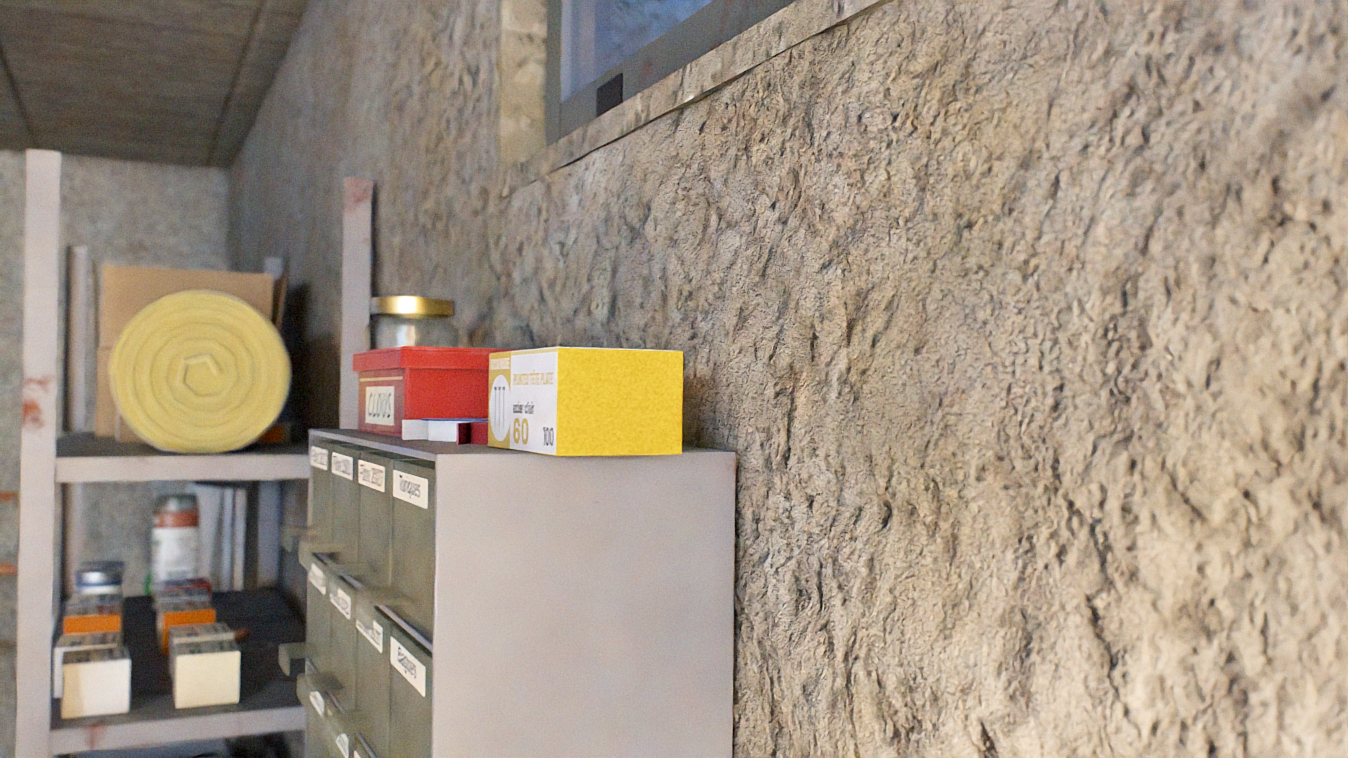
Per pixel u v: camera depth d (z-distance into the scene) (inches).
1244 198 13.54
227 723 57.11
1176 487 14.28
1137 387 14.92
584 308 32.70
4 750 139.99
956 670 17.94
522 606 21.93
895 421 19.25
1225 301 13.72
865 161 20.25
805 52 22.15
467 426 26.02
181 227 149.10
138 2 87.19
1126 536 15.00
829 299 21.35
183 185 149.25
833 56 21.39
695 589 23.46
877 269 20.08
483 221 43.16
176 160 146.08
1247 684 13.49
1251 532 13.43
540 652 22.07
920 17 19.25
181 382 58.79
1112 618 15.29
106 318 75.61
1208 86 14.10
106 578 82.19
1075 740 15.87
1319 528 12.57
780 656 22.54
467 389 29.96
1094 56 15.88
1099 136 15.64
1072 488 15.91
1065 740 16.01
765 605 23.12
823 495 21.48
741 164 24.52
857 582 20.21
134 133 131.16
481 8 43.30
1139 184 14.96
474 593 21.55
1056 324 16.17
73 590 88.46
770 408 23.14
